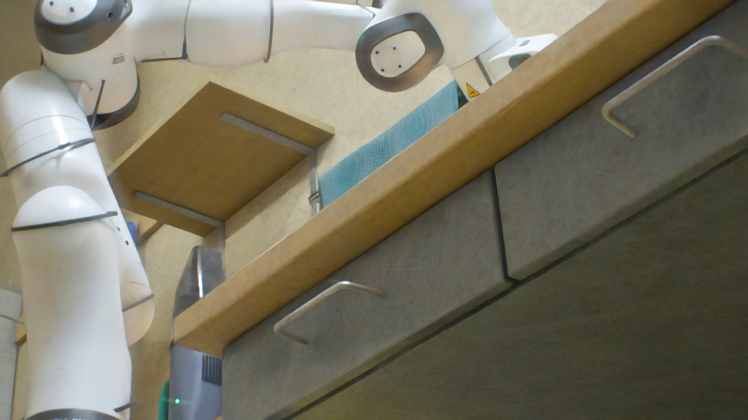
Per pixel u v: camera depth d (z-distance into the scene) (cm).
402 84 155.3
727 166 76.6
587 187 83.3
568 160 85.6
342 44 167.6
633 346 96.5
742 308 92.3
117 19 154.7
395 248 97.9
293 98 247.9
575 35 83.4
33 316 133.9
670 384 102.9
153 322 265.0
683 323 93.8
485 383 100.6
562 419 107.6
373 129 222.2
